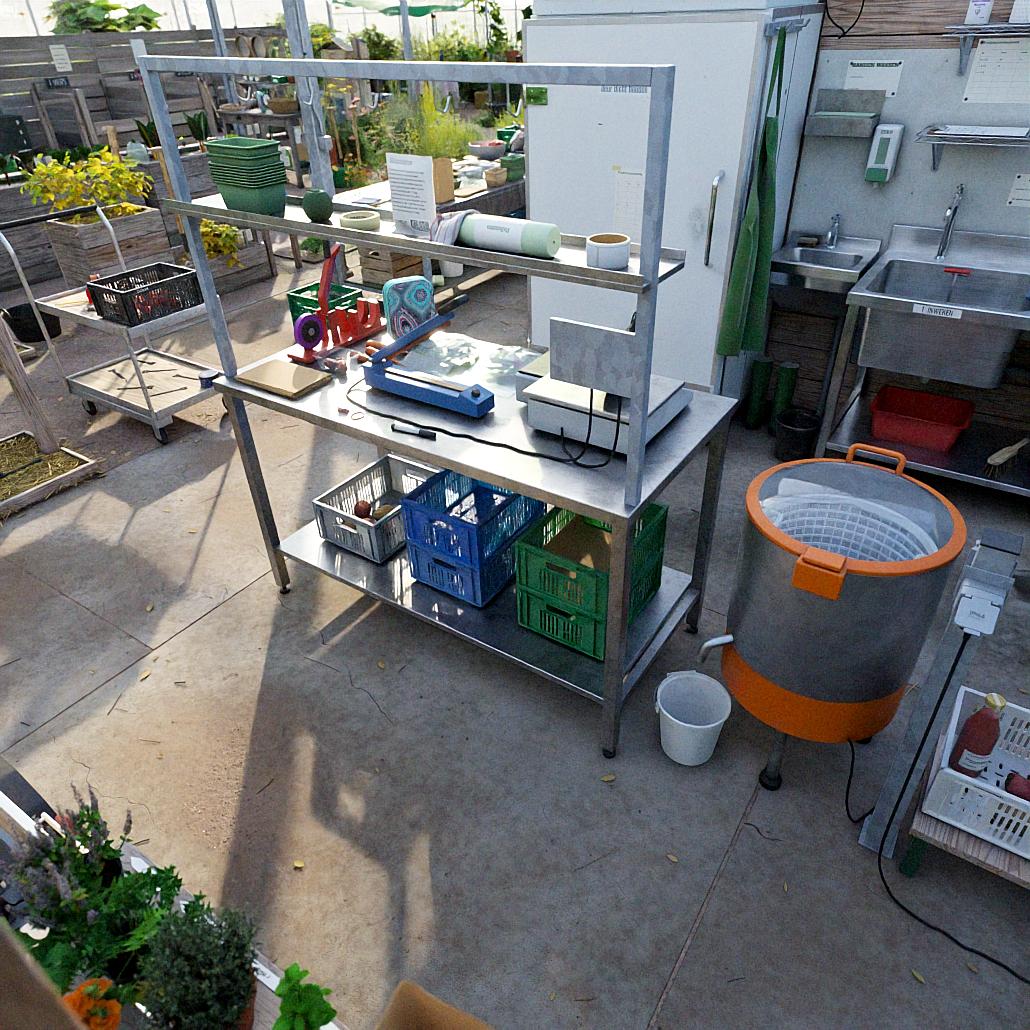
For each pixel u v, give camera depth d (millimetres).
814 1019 1628
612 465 1859
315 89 4833
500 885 1886
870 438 3311
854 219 3408
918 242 3300
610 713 2080
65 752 2270
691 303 3278
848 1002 1653
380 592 2493
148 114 10390
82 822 1161
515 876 1904
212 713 2373
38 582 2954
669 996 1670
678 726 2064
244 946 1038
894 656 1753
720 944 1757
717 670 2464
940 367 2927
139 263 5270
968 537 3025
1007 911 1807
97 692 2465
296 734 2296
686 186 3049
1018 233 3105
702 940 1765
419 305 2519
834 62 3171
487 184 5229
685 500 3305
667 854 1942
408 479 3088
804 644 1767
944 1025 1615
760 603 1820
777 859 1924
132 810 2097
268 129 13078
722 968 1714
